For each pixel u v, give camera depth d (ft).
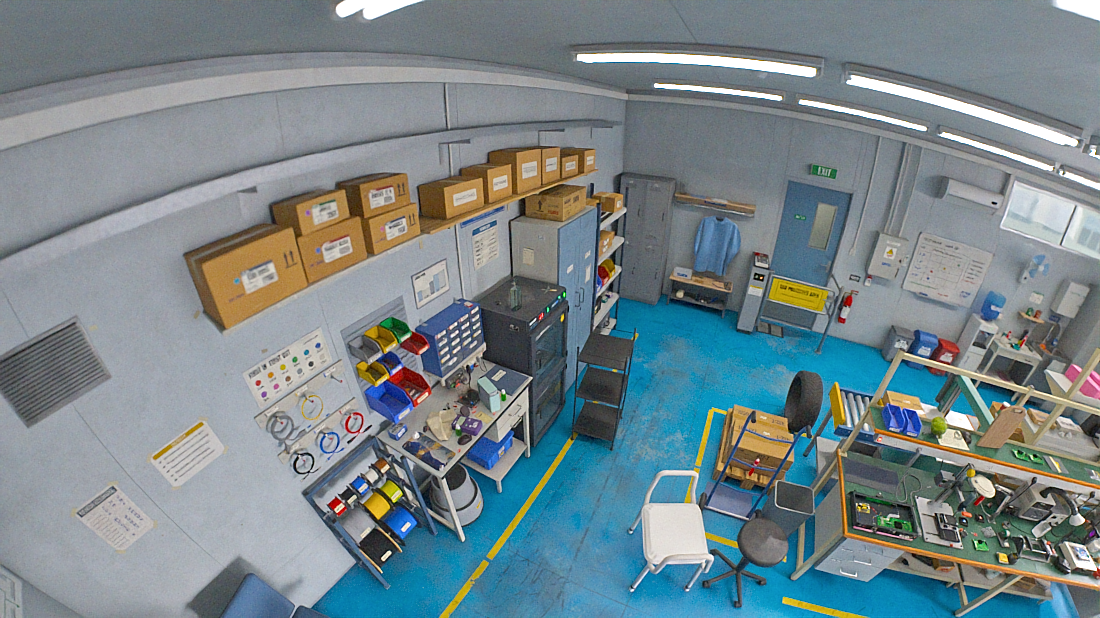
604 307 14.184
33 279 1.861
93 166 2.199
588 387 10.034
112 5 1.107
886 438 5.114
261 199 4.134
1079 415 7.110
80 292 2.330
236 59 3.198
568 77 10.403
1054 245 7.325
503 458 9.374
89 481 2.446
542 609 6.351
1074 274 6.987
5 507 1.526
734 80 8.014
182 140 2.995
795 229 14.073
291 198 4.334
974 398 5.323
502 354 8.952
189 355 3.630
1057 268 7.456
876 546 4.657
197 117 3.061
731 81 8.312
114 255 2.616
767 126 12.804
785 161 13.034
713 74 7.535
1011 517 3.827
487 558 7.404
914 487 5.227
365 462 6.929
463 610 6.287
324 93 4.448
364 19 2.410
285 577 5.286
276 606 4.344
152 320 3.138
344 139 5.006
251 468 4.628
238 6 1.898
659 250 16.302
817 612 5.389
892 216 11.391
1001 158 7.779
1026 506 3.630
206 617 3.755
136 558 2.885
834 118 11.203
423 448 6.760
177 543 3.469
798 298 13.429
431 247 7.395
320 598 6.097
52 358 2.089
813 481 7.837
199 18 1.835
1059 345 7.943
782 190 13.615
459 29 4.112
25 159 1.575
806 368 12.902
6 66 0.965
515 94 8.424
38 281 1.910
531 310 8.483
